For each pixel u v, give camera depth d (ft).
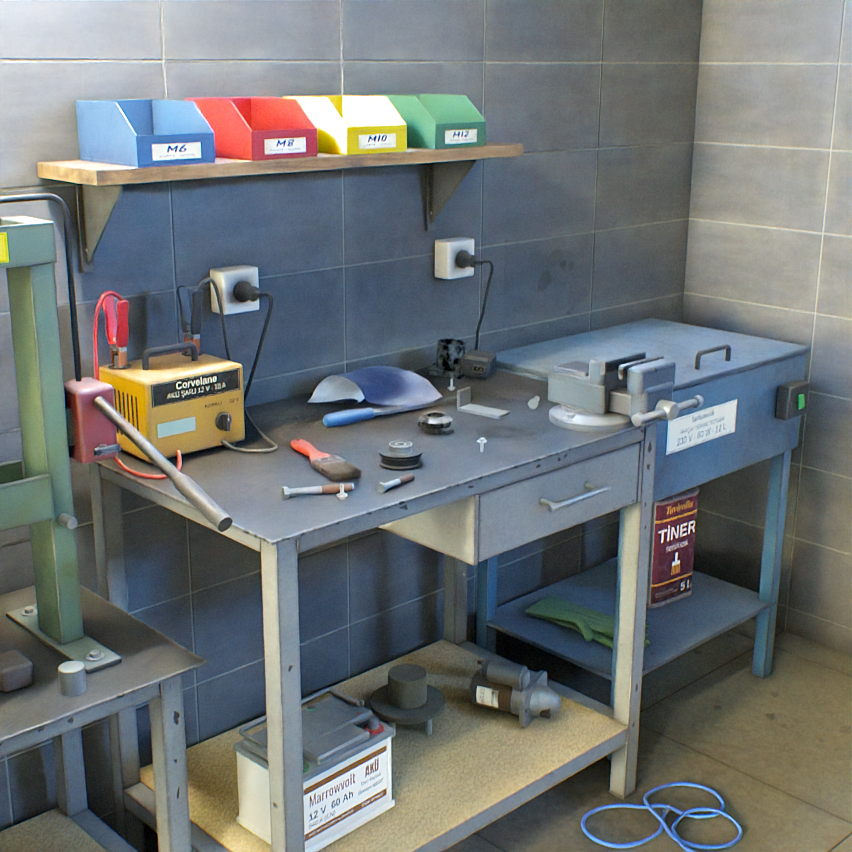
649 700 10.073
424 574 9.761
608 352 9.476
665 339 9.930
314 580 8.955
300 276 8.286
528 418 7.881
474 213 9.303
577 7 9.612
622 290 10.764
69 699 5.975
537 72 9.455
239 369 7.161
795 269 10.544
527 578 10.687
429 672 9.287
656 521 9.952
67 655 6.361
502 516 7.133
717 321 11.214
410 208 8.844
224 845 7.232
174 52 7.289
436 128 7.934
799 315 10.599
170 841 6.566
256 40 7.662
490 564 9.794
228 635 8.506
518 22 9.202
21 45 6.649
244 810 7.367
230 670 8.584
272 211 8.016
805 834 8.335
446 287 9.262
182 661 6.357
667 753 9.303
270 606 6.132
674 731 9.609
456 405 8.170
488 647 9.997
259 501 6.376
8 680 6.005
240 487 6.583
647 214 10.783
